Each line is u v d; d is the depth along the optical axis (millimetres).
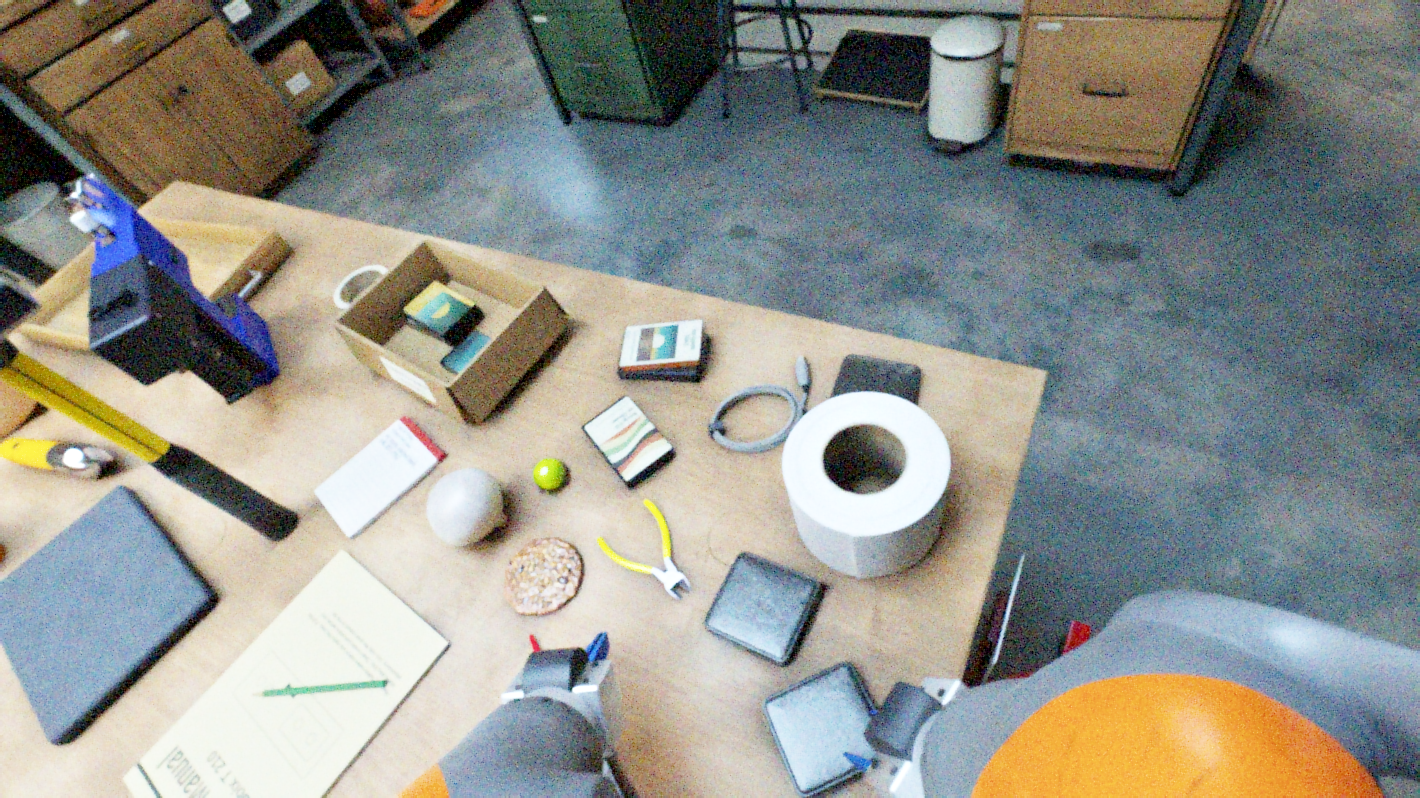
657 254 2254
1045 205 2037
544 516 802
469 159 2840
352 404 975
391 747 678
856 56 2547
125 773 718
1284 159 1954
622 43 2380
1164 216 1921
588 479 820
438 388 852
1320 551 1342
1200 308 1723
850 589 681
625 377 895
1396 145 1901
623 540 763
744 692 644
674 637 688
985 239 2005
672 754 624
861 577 680
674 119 2703
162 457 713
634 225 2365
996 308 1852
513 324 882
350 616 768
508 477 845
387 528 836
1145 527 1438
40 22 2190
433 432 913
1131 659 271
